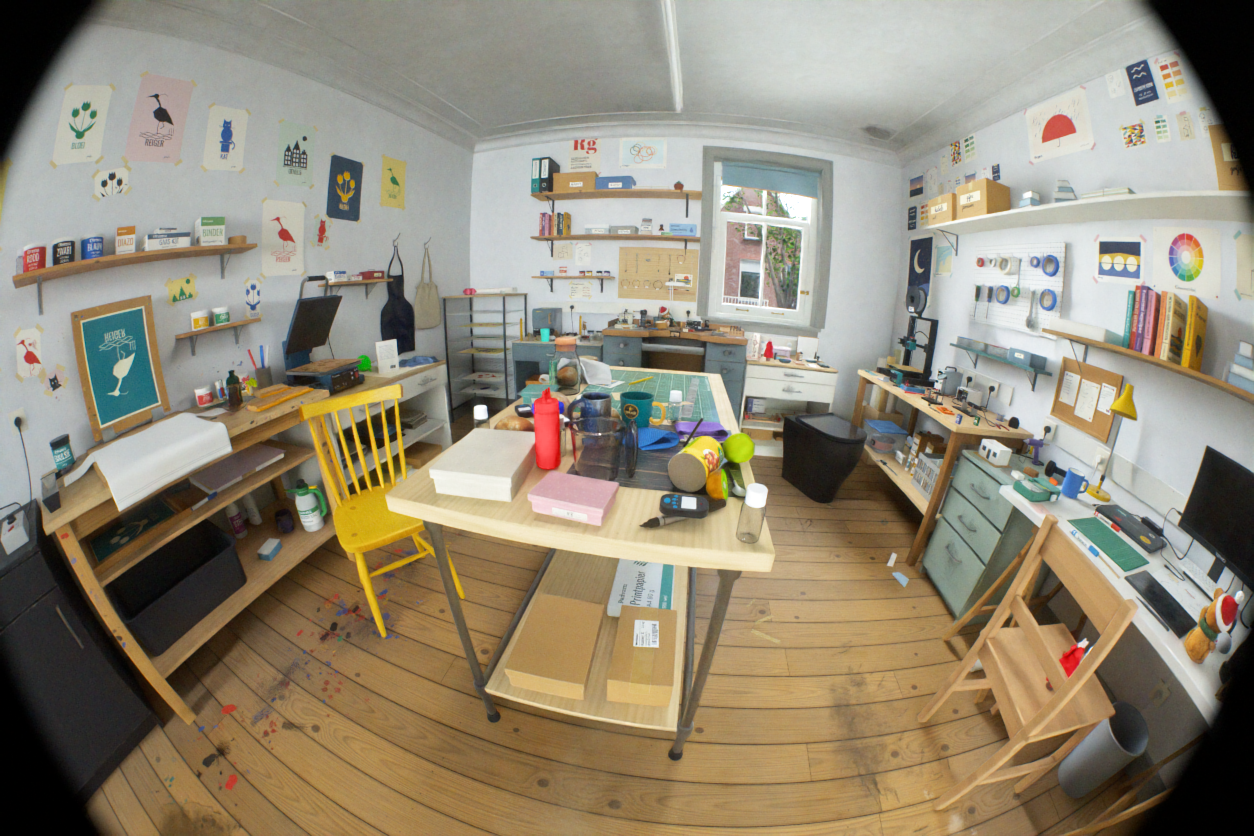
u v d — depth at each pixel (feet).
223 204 3.413
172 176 2.343
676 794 2.426
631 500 2.176
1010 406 4.832
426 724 2.891
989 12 1.739
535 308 10.688
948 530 4.451
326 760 2.120
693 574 4.608
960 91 3.877
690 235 9.701
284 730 2.215
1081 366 3.062
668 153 9.436
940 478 4.779
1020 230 4.132
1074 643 1.615
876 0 2.675
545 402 2.366
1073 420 3.234
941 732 2.398
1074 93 1.757
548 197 9.933
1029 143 3.242
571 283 11.103
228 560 3.017
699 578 5.456
